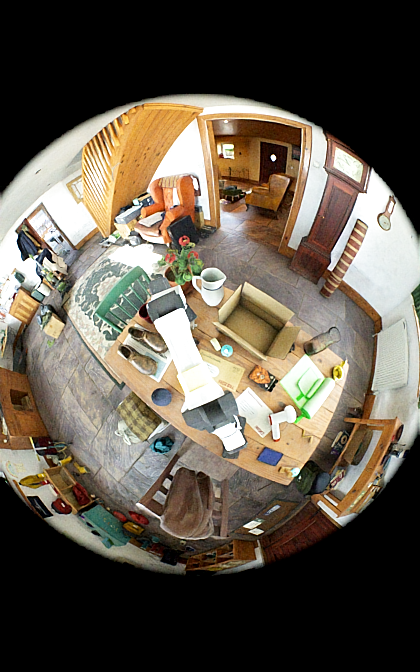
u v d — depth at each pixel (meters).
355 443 0.553
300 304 1.478
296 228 1.294
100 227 2.336
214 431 0.281
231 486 0.908
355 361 1.118
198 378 0.235
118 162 0.696
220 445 0.510
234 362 0.630
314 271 1.410
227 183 3.409
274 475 0.408
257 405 0.550
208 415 0.265
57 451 1.036
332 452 0.798
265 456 0.451
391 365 0.592
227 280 1.705
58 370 1.587
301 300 1.493
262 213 2.295
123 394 1.373
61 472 0.890
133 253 2.162
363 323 1.238
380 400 0.628
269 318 0.627
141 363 0.625
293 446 0.450
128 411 0.928
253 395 0.568
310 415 0.435
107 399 1.372
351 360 1.135
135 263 2.043
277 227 2.063
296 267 1.579
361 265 0.924
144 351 0.692
